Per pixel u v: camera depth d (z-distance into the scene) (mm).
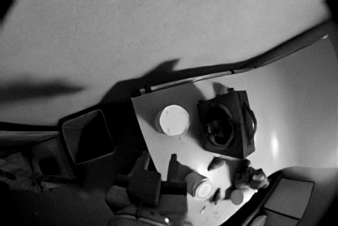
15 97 133
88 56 231
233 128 313
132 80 523
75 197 695
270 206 453
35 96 216
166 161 421
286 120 577
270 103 648
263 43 461
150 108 434
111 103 774
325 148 231
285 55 483
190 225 354
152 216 74
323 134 265
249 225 442
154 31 248
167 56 410
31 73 136
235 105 301
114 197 93
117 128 999
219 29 299
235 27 293
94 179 829
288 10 147
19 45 56
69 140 553
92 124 918
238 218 525
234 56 612
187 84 503
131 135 1031
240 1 167
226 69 919
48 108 349
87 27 148
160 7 173
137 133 1052
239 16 231
